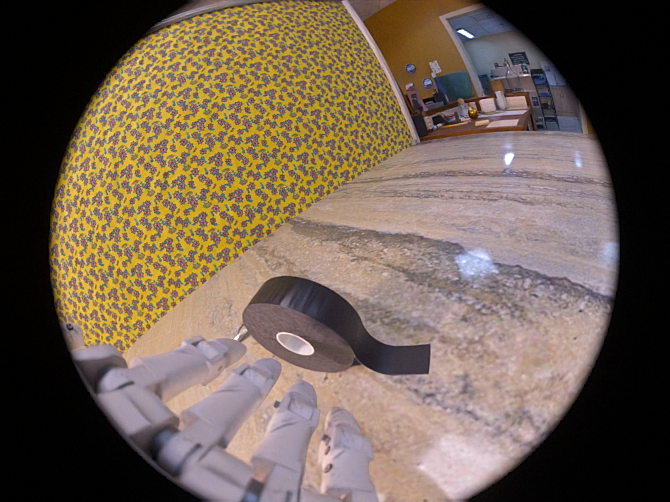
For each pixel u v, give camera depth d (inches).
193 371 2.00
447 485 2.05
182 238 17.29
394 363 5.53
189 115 15.28
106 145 10.75
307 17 18.37
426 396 4.32
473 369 4.26
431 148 25.23
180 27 10.61
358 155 26.75
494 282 6.05
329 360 5.62
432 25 73.29
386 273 9.20
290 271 13.15
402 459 3.12
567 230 5.42
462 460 2.44
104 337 12.39
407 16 77.60
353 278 9.92
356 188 22.49
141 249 15.00
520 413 2.55
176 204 16.48
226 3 11.64
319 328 4.74
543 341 3.53
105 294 12.73
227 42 14.68
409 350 5.67
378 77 26.53
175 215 16.59
